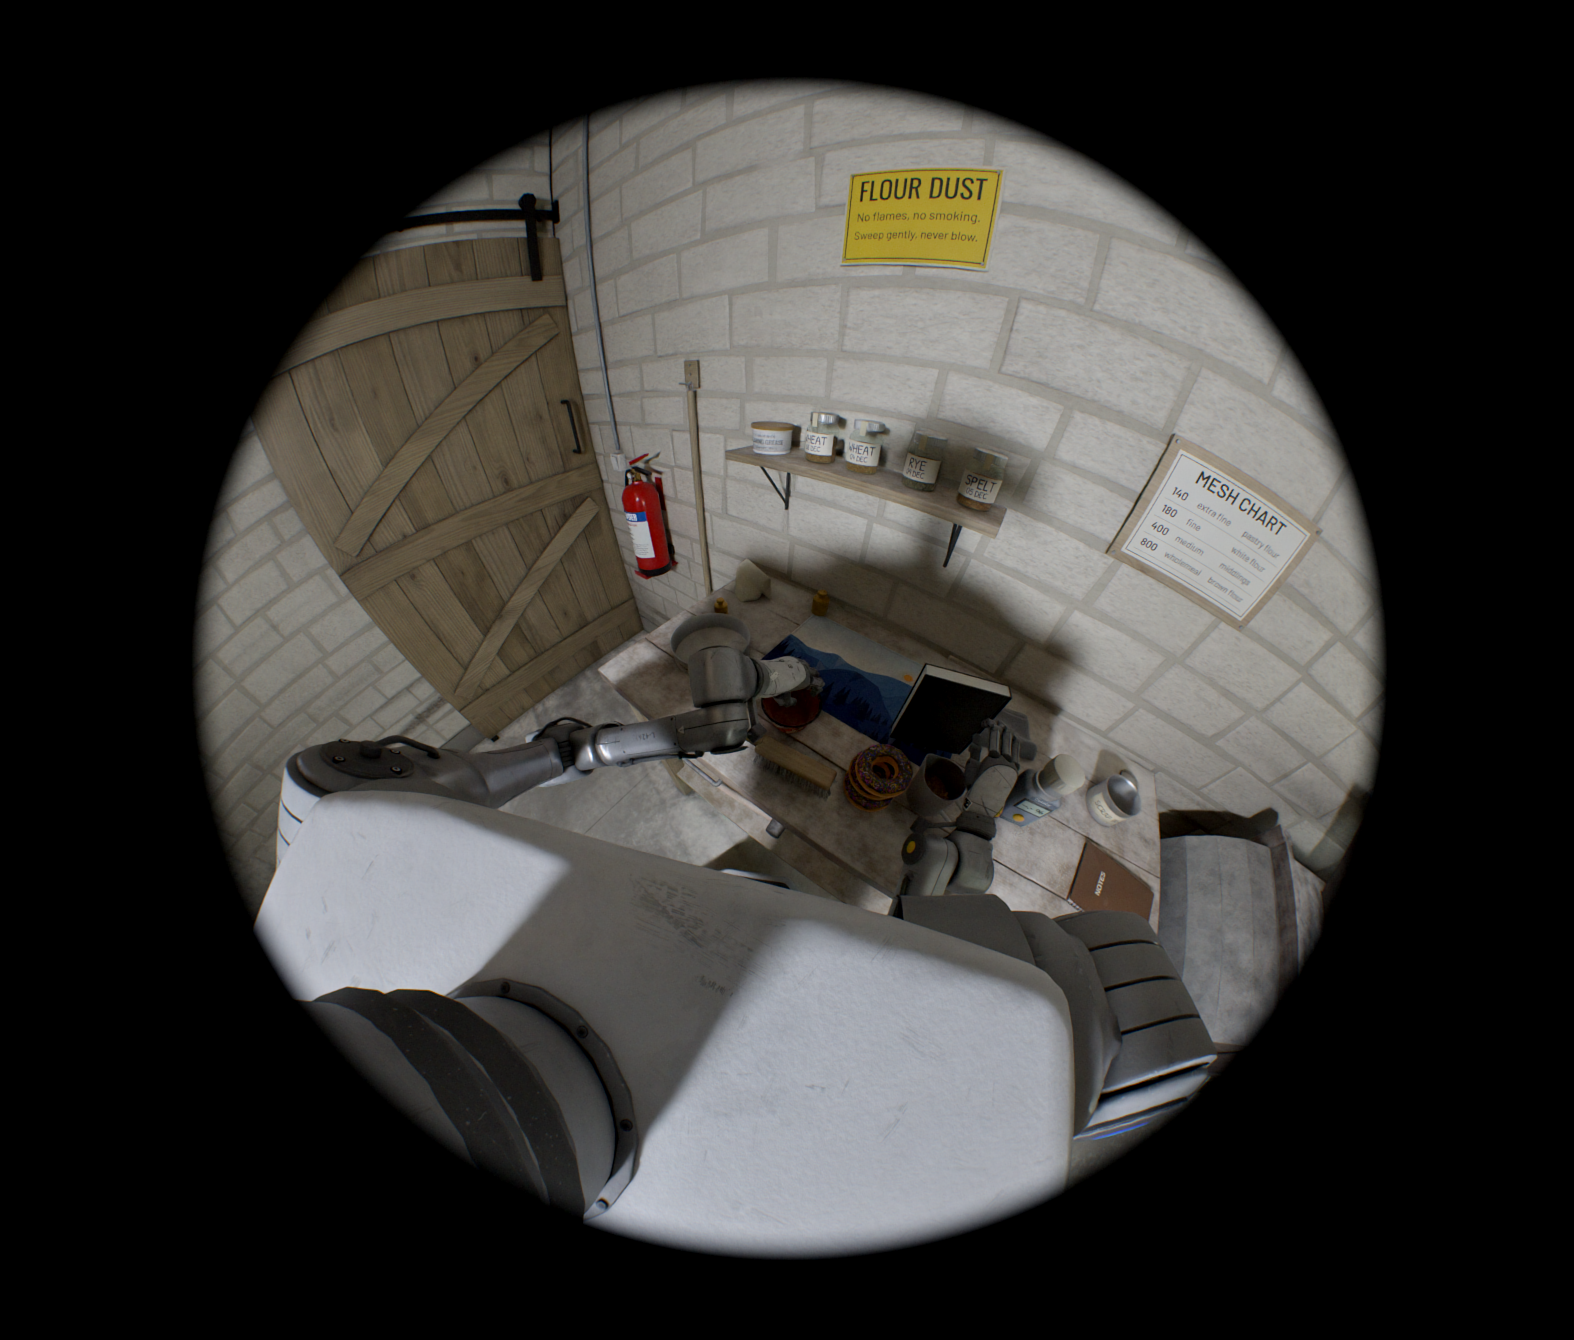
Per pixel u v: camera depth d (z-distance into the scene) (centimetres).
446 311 52.3
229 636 35.6
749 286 55.1
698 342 71.1
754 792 60.6
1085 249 22.7
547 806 129.8
